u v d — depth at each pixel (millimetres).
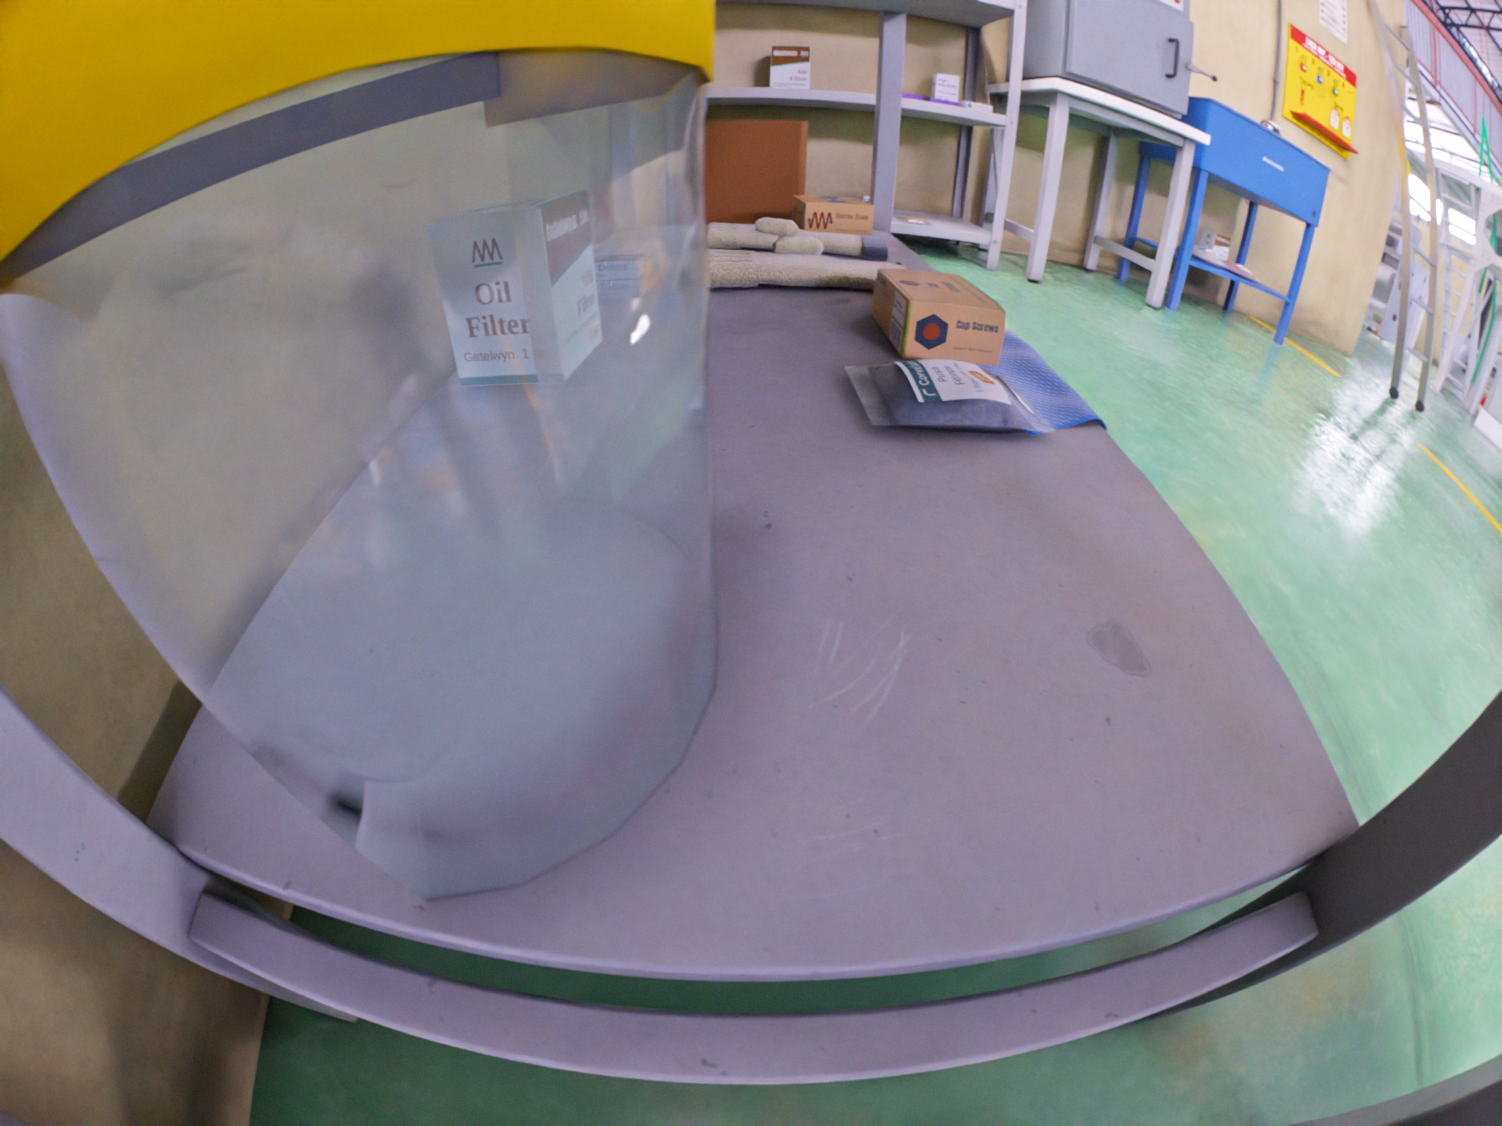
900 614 253
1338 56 899
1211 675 222
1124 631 244
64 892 105
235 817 161
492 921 152
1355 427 1074
